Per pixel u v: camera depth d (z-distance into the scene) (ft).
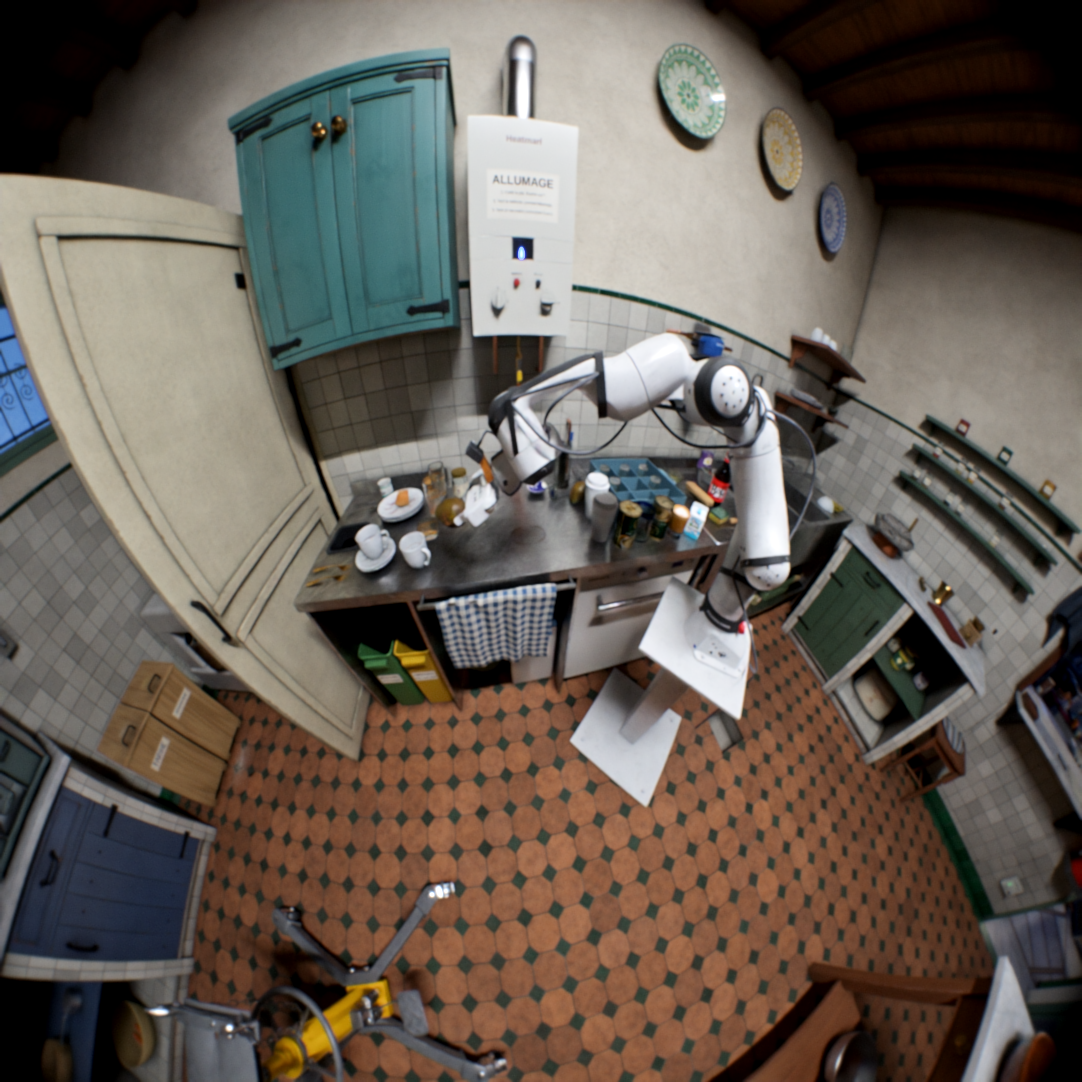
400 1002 0.966
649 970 1.581
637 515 2.514
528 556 2.660
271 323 1.415
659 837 2.817
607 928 2.042
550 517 3.163
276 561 2.302
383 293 1.678
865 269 2.115
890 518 2.782
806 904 1.511
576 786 3.440
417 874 2.414
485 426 3.521
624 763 3.621
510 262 1.906
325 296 1.512
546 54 0.893
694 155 1.618
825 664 3.971
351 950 1.480
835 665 3.708
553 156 1.351
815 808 2.456
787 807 2.646
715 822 2.814
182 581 1.075
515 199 1.561
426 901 2.024
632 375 1.262
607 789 3.388
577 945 1.916
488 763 3.653
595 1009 1.315
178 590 1.030
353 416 2.948
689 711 4.179
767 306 2.888
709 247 2.387
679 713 4.173
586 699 4.459
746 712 4.004
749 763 3.338
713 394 1.066
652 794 3.273
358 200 1.151
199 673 2.877
